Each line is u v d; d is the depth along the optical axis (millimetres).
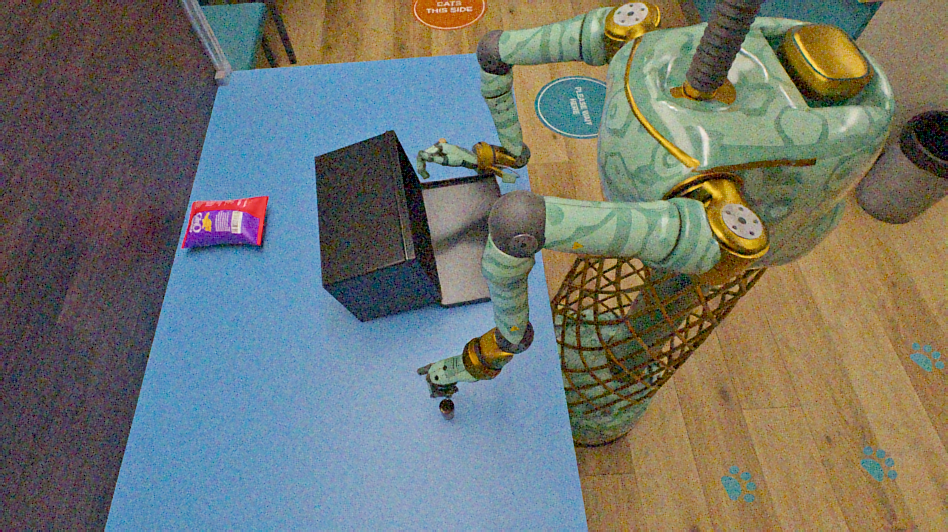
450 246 1065
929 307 1742
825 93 585
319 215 925
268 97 1329
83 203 835
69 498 762
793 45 607
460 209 1115
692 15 2491
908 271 1814
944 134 1781
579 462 1533
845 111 571
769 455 1524
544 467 851
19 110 725
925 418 1561
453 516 819
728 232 539
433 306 1008
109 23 934
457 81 1333
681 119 585
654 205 553
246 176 1195
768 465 1510
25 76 739
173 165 1112
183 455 882
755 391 1620
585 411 1406
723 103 617
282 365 958
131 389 919
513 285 602
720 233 540
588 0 2672
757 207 643
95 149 873
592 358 1505
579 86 2347
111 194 905
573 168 2106
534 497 829
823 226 704
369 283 871
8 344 680
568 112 2266
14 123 715
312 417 907
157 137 1059
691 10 2497
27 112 738
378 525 816
